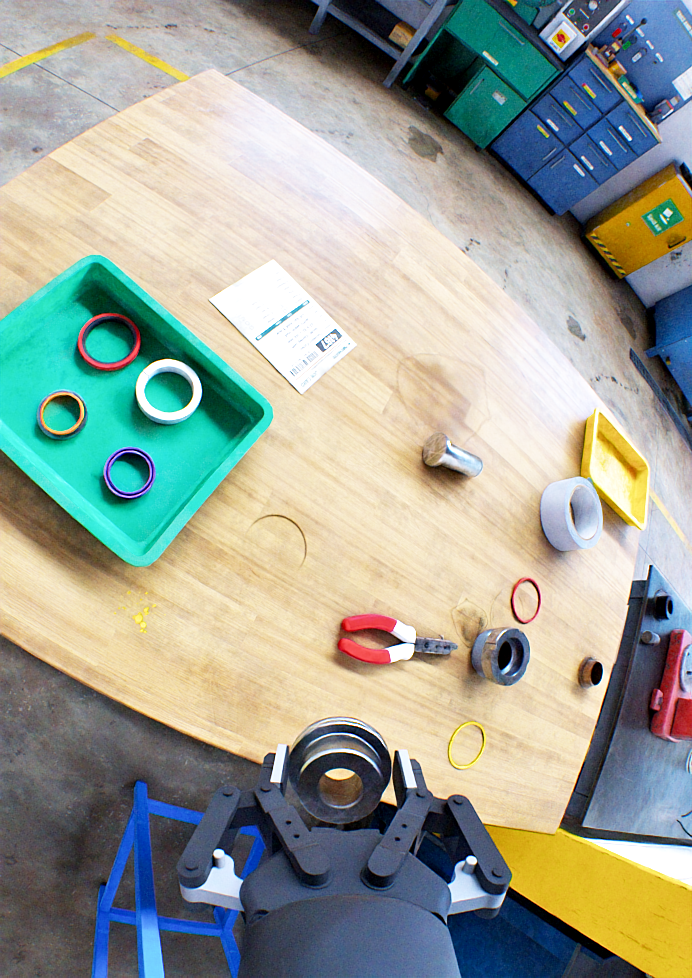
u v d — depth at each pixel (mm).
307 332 465
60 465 329
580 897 550
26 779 856
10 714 875
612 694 812
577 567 630
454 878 140
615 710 783
